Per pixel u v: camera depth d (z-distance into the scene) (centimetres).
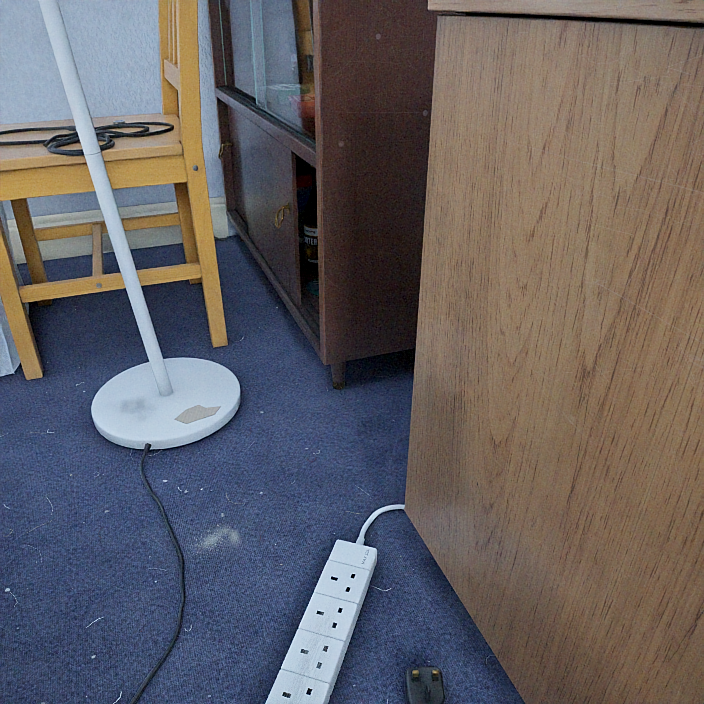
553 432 46.1
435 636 74.1
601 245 37.8
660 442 36.0
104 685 68.1
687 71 29.7
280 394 120.1
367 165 98.0
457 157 52.2
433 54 92.9
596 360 40.2
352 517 91.6
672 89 30.8
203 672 69.8
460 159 51.8
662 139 32.0
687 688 36.9
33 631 73.9
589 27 35.3
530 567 52.6
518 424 50.6
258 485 97.5
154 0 160.8
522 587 54.5
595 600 44.6
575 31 36.4
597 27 34.7
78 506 92.9
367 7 86.2
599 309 39.0
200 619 76.0
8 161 103.4
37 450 104.5
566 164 39.5
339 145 94.7
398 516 91.8
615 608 42.5
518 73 42.3
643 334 35.8
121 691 67.5
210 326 133.2
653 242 33.9
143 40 164.5
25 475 98.9
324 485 97.6
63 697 66.7
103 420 107.3
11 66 156.2
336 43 87.1
